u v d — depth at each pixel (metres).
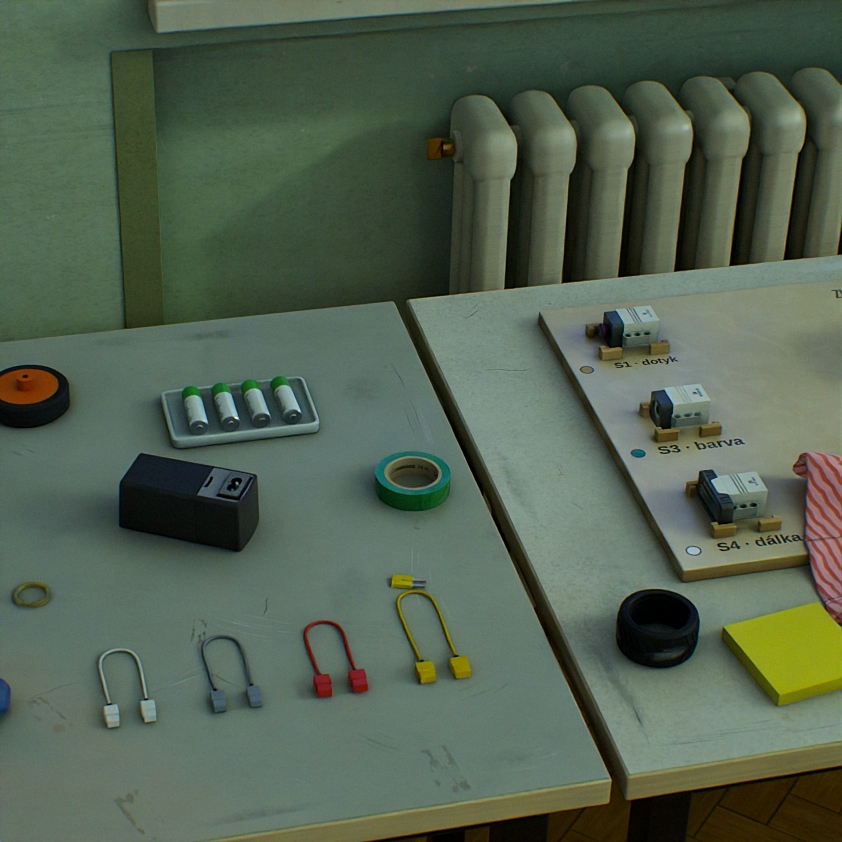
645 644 1.452
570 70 2.205
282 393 1.696
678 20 2.202
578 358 1.760
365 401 1.722
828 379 1.744
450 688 1.441
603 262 2.178
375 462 1.653
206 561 1.547
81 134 1.960
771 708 1.433
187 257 2.219
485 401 1.727
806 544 1.558
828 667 1.452
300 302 2.282
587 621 1.503
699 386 1.687
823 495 1.585
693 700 1.437
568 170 2.110
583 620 1.503
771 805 2.379
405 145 2.207
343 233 2.248
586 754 1.392
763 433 1.678
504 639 1.484
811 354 1.775
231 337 1.796
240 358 1.769
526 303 1.853
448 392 1.740
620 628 1.465
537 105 2.126
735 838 2.336
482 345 1.795
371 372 1.757
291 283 2.266
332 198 2.221
